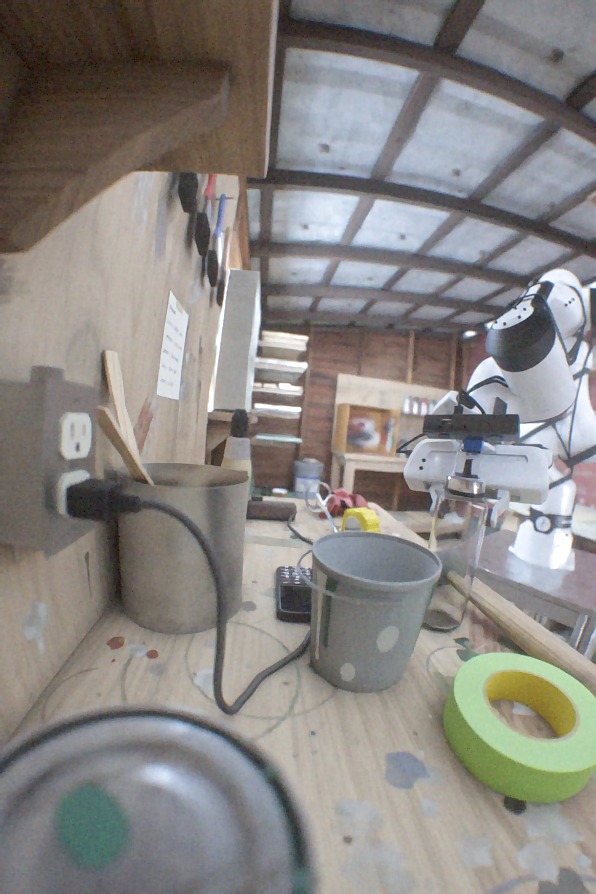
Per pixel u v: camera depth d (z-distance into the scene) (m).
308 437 3.523
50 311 0.186
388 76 0.648
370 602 0.220
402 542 0.328
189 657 0.265
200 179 0.464
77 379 0.238
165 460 0.536
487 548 0.795
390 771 0.163
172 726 0.089
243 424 0.709
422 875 0.092
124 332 0.317
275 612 0.366
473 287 2.258
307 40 0.479
